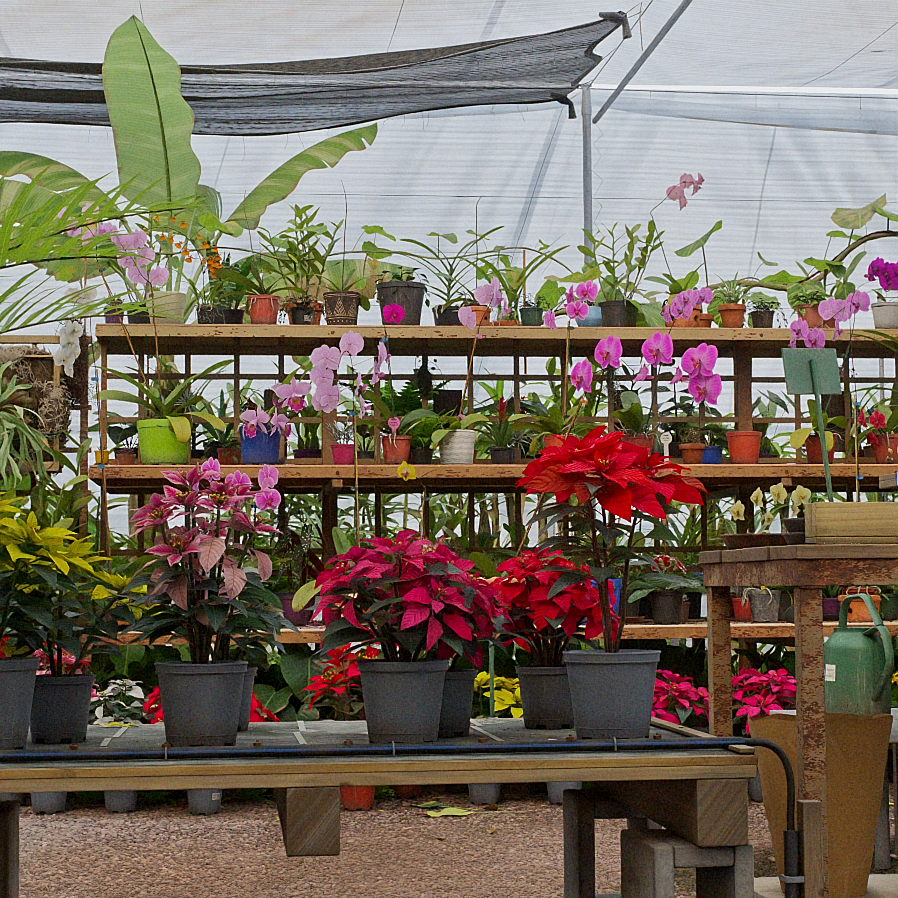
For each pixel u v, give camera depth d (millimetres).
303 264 7836
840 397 7829
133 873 5057
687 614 7309
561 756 2606
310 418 7553
